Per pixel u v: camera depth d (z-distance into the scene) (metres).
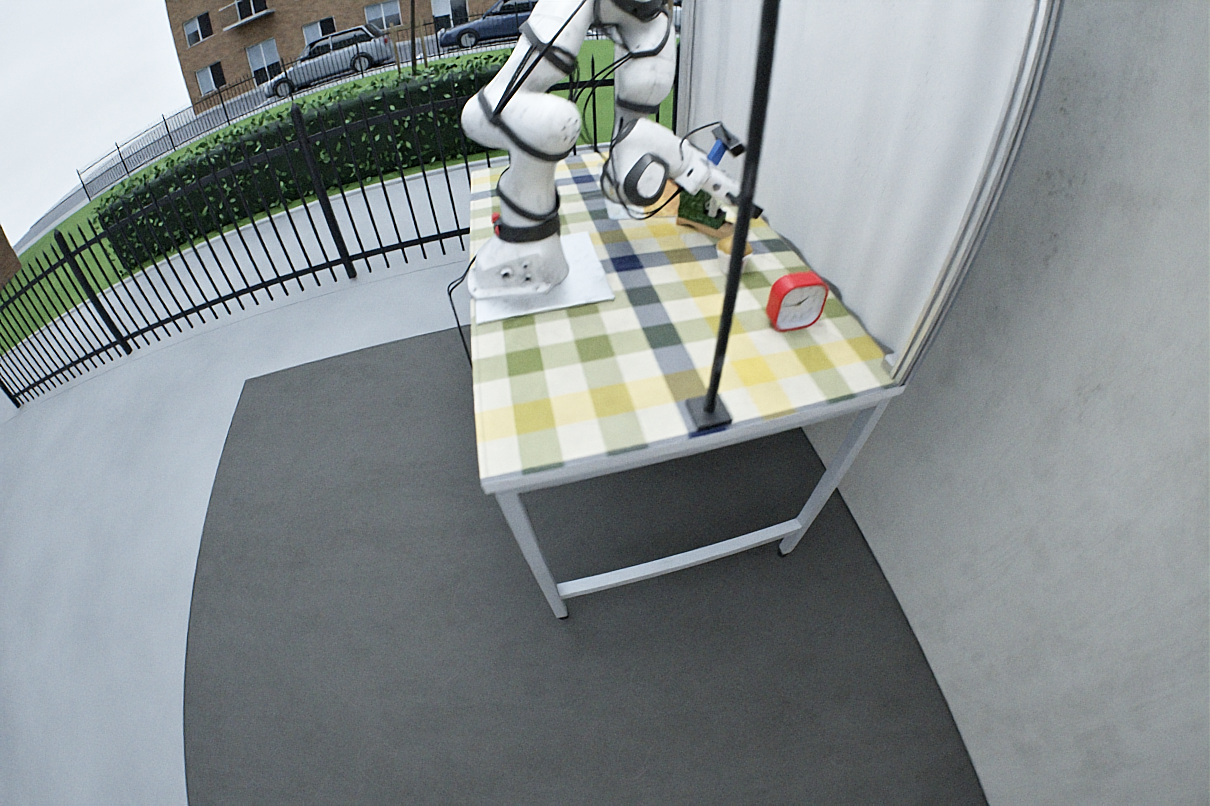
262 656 1.097
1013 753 0.738
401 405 1.819
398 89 3.081
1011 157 0.447
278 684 1.047
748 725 1.068
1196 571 0.359
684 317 0.903
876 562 1.375
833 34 0.716
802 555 1.407
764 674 1.163
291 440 1.685
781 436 1.725
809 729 1.045
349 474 1.590
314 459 1.628
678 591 1.341
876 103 0.689
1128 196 0.431
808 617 1.270
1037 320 0.694
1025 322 0.724
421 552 1.403
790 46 0.858
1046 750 0.633
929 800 0.844
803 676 1.151
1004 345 0.790
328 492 1.533
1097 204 0.497
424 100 3.198
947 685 1.032
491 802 0.914
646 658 1.206
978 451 0.909
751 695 1.125
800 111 0.897
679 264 1.028
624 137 0.834
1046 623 0.707
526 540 0.840
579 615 1.290
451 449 1.679
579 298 0.925
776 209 1.108
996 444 0.852
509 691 1.131
